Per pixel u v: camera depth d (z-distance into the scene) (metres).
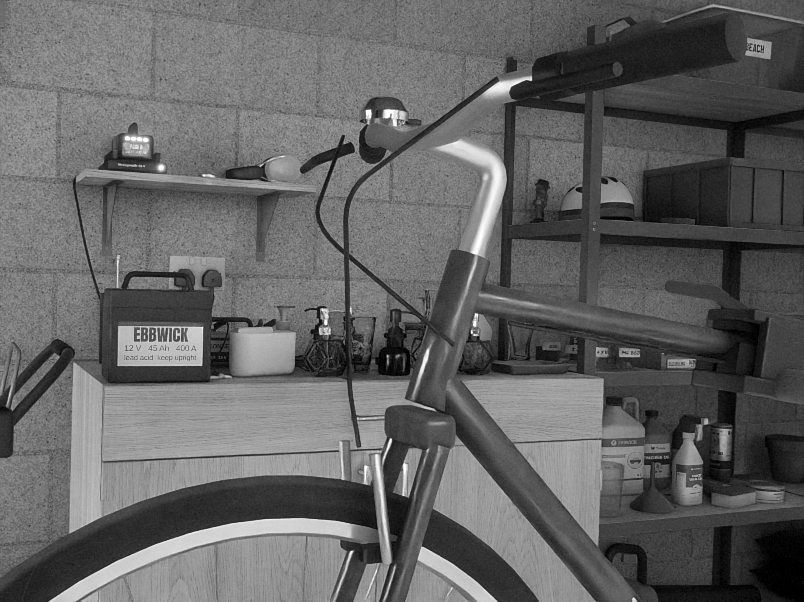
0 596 0.729
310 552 2.127
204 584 2.034
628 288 3.164
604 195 2.720
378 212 2.799
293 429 2.104
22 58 2.408
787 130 3.410
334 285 2.751
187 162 2.576
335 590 0.901
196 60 2.578
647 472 3.048
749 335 1.046
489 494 2.304
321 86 2.720
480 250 0.891
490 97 0.763
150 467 1.983
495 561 0.901
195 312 2.041
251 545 2.073
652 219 2.731
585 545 0.937
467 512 2.282
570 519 0.933
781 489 2.930
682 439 3.113
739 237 2.762
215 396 2.033
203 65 2.586
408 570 0.819
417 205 2.850
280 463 2.094
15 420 1.857
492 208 0.895
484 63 2.927
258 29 2.643
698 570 3.309
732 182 2.783
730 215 2.784
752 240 2.782
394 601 0.814
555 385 2.371
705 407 3.301
